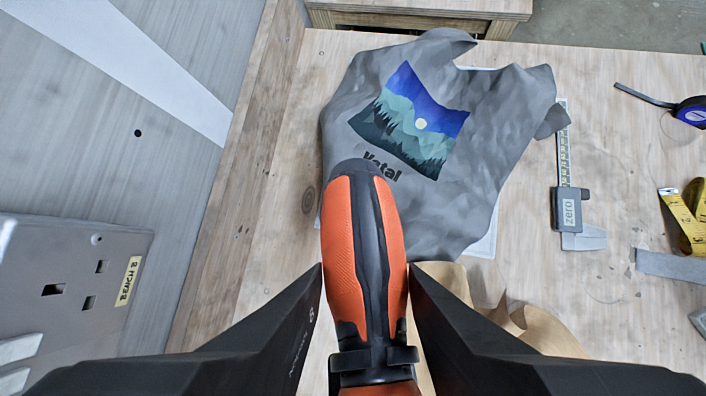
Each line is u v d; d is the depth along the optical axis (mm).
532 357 58
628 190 376
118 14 204
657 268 350
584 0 1435
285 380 81
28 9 157
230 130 348
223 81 329
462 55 447
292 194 426
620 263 357
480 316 79
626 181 378
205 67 298
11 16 152
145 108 237
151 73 237
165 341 300
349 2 493
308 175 430
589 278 357
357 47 471
